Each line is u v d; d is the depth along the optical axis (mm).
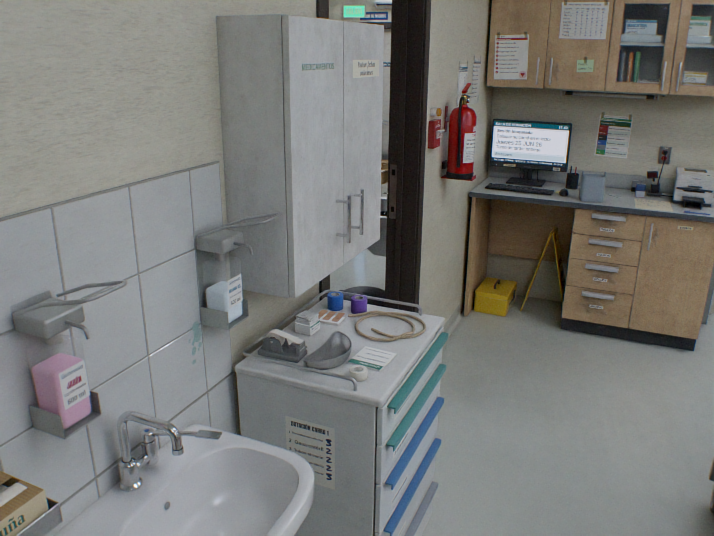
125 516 1272
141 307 1372
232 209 1620
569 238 4439
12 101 1012
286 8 1753
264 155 1531
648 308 3848
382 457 1618
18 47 1006
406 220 3170
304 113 1531
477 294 4412
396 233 3201
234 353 1762
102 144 1209
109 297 1277
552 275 4623
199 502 1470
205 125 1497
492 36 3984
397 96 2994
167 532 1374
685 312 3763
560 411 3220
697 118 3922
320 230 1706
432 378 1955
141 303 1372
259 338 1792
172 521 1390
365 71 1831
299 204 1575
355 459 1647
